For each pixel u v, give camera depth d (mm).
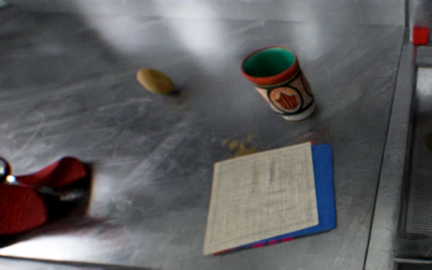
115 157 363
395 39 517
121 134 387
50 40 531
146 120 402
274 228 298
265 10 544
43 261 272
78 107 420
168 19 571
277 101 344
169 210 317
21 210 312
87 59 493
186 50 505
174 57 493
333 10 530
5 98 434
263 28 546
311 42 515
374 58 483
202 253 288
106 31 547
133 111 413
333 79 451
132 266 280
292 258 284
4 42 529
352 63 475
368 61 478
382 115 402
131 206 321
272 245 292
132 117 406
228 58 489
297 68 330
